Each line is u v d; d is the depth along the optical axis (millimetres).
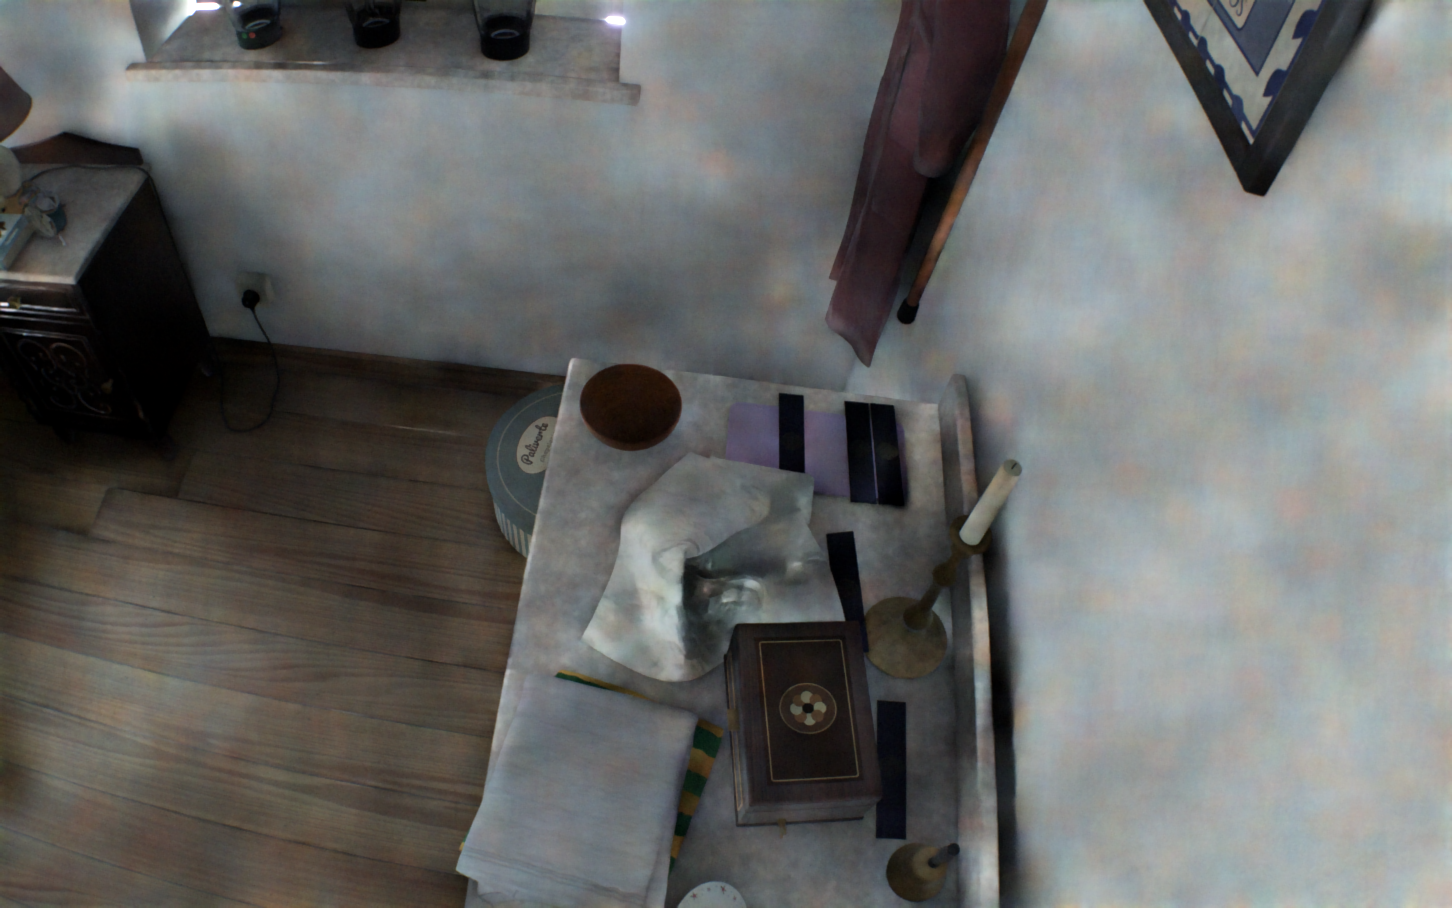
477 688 1889
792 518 1039
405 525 2093
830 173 1732
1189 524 638
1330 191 491
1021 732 894
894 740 964
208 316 2184
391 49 1622
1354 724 418
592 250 1939
